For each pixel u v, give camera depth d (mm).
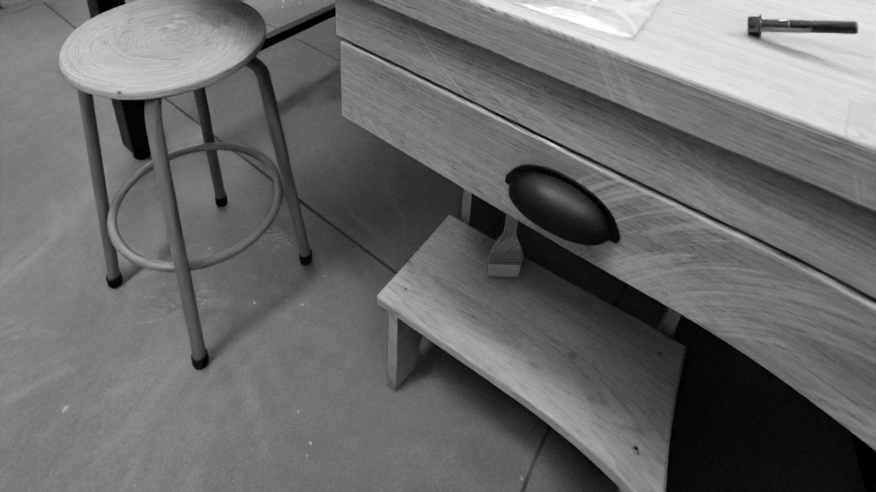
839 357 365
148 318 1017
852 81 357
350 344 992
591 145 432
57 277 1087
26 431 890
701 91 350
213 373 936
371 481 816
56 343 981
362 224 1236
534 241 1210
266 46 1607
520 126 475
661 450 670
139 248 1153
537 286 854
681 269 414
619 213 434
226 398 903
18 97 1587
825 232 342
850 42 403
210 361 953
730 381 962
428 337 789
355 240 1197
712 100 347
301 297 1072
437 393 920
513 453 850
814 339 369
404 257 1163
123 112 1299
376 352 980
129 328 1000
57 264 1111
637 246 433
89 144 917
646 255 430
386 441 856
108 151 1407
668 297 430
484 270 878
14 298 1054
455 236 935
